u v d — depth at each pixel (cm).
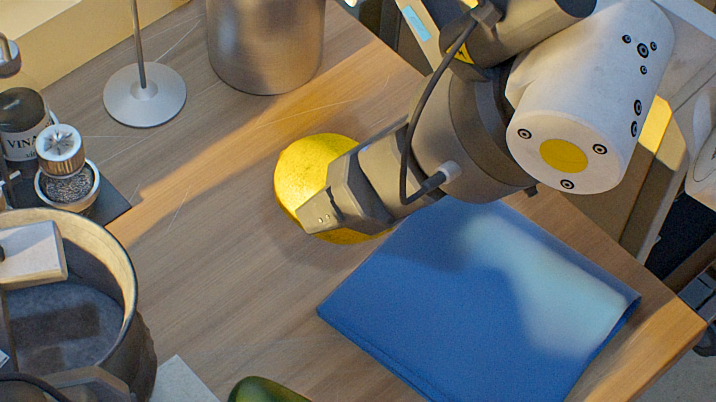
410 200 71.3
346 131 107.3
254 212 102.1
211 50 108.3
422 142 74.8
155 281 98.0
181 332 95.6
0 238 57.5
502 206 102.5
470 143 71.8
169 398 92.2
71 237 86.5
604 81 64.1
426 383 93.8
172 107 107.1
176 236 100.4
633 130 64.4
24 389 55.3
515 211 102.6
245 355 94.9
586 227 103.2
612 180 65.2
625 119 64.0
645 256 122.4
